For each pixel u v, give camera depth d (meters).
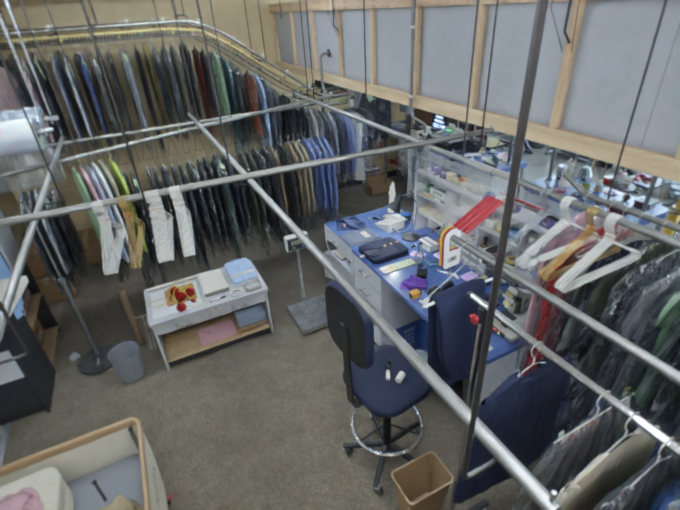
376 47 3.421
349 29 3.722
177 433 3.025
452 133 5.363
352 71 3.877
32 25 4.305
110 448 2.270
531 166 7.275
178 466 2.803
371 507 2.508
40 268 4.354
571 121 2.075
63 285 3.294
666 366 1.009
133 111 5.056
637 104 1.784
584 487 1.125
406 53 3.094
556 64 2.063
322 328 3.925
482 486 1.597
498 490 2.553
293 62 5.097
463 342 1.754
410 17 2.943
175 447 2.928
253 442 2.929
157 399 3.303
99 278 4.892
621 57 1.789
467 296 1.559
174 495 2.635
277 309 4.208
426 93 3.014
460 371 1.833
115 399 3.325
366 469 2.715
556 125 2.121
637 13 1.690
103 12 4.517
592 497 1.203
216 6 4.965
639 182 5.302
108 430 2.201
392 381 2.362
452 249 1.686
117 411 3.222
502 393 1.329
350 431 2.963
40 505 1.878
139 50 4.814
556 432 2.723
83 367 3.627
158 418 3.146
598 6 1.815
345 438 2.918
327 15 4.012
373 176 6.651
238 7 5.072
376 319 1.040
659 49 1.656
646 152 1.769
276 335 3.875
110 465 2.257
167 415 3.166
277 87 5.313
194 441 2.961
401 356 2.524
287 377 3.428
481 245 2.979
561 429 2.636
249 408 3.181
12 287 1.291
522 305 2.553
